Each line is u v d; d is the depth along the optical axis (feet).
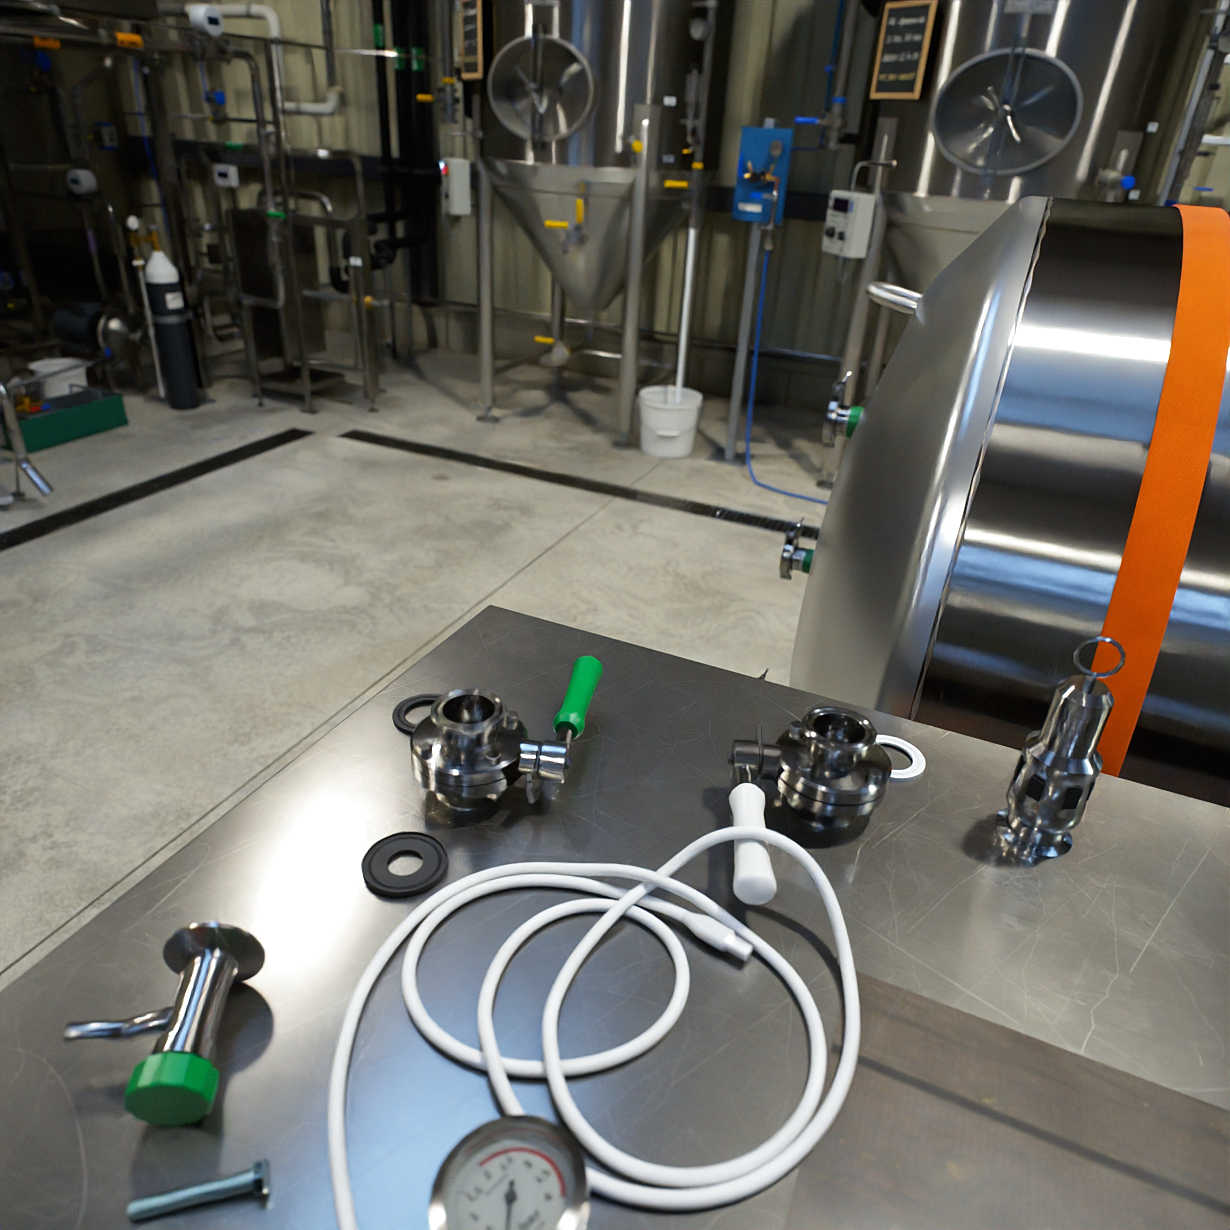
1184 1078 1.511
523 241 17.118
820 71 13.916
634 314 12.540
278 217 12.442
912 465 2.968
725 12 11.551
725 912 1.720
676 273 16.182
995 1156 1.371
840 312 15.442
